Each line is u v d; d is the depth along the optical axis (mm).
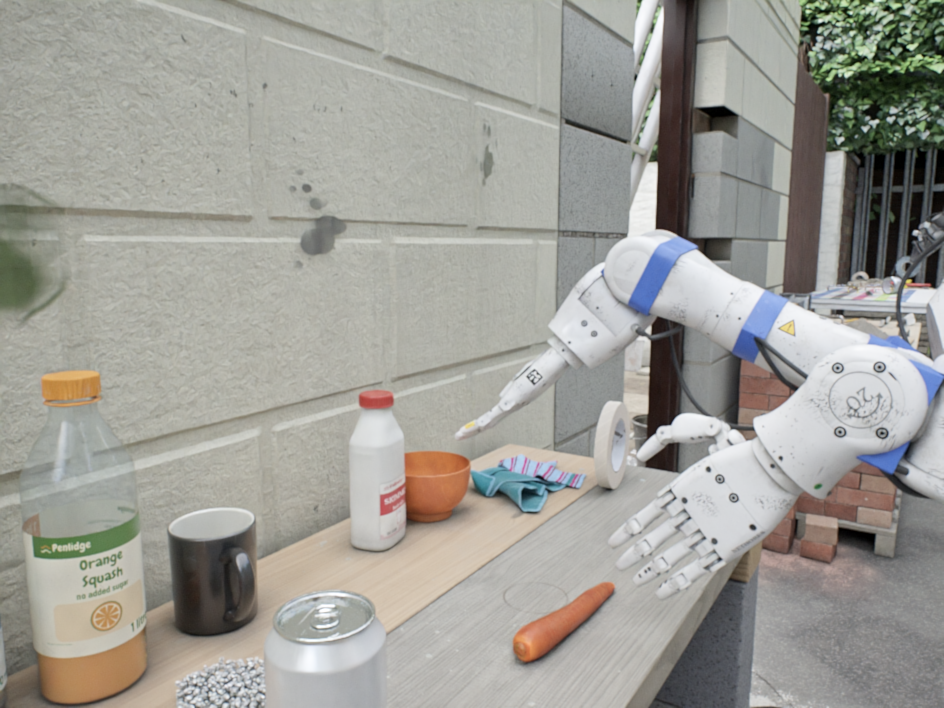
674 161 2533
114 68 664
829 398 512
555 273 1484
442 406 1165
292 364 882
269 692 379
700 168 2544
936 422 491
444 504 918
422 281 1090
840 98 5591
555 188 1440
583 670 610
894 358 491
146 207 702
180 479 758
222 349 792
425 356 1112
